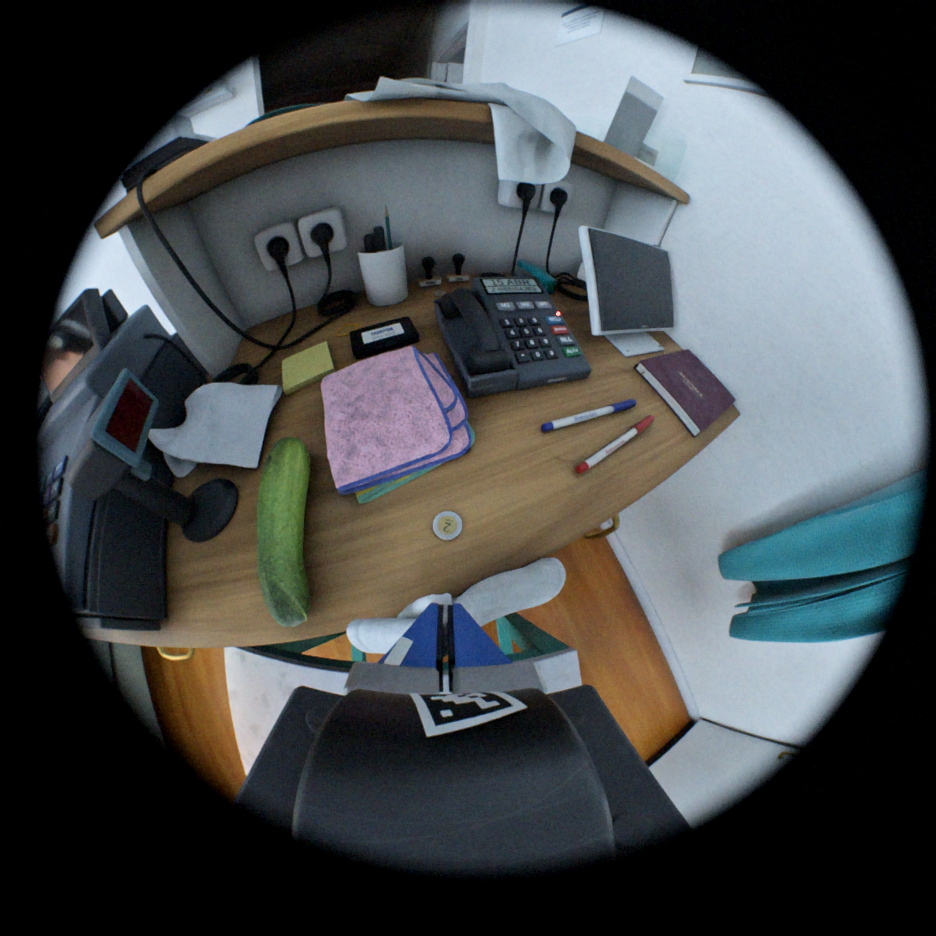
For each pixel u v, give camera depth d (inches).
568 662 7.81
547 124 5.43
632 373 13.58
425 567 7.08
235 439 7.50
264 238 8.77
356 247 13.44
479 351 9.93
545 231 17.54
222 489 6.78
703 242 11.39
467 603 3.82
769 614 8.68
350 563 6.80
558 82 9.84
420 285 16.64
